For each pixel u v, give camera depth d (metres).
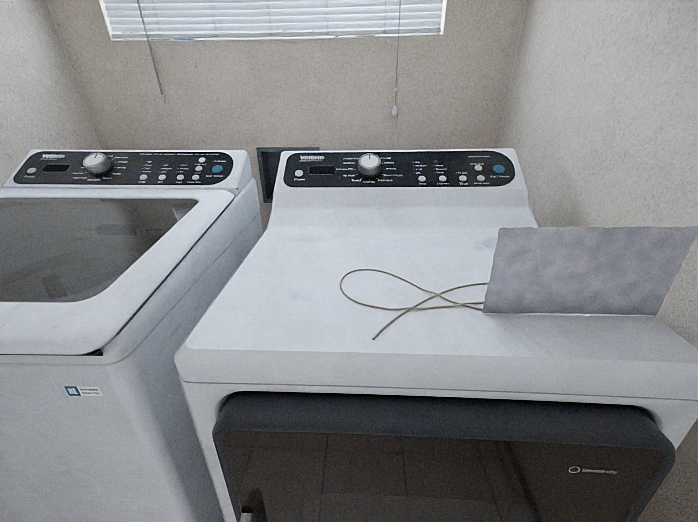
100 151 1.007
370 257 0.667
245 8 1.211
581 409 0.425
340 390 0.435
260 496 0.496
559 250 0.441
